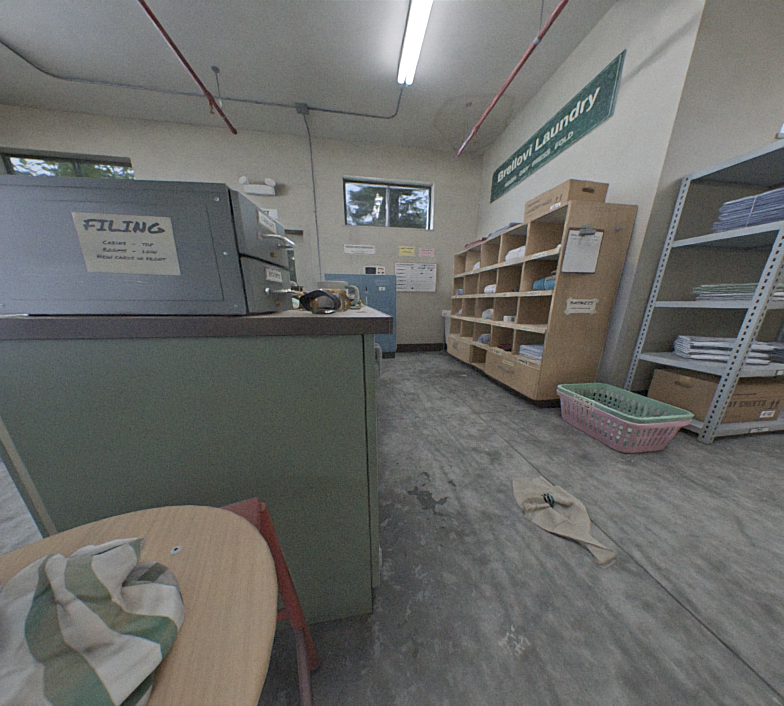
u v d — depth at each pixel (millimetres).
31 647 151
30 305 353
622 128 1541
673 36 1284
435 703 468
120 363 367
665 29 1315
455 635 564
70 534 262
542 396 1737
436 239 3351
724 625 584
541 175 2210
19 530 815
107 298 357
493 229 2999
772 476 1087
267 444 440
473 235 3414
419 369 2774
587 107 1746
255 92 2232
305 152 2860
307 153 2865
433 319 3654
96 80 2118
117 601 171
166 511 291
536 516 876
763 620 593
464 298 2851
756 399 1372
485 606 618
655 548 766
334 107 2401
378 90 2205
